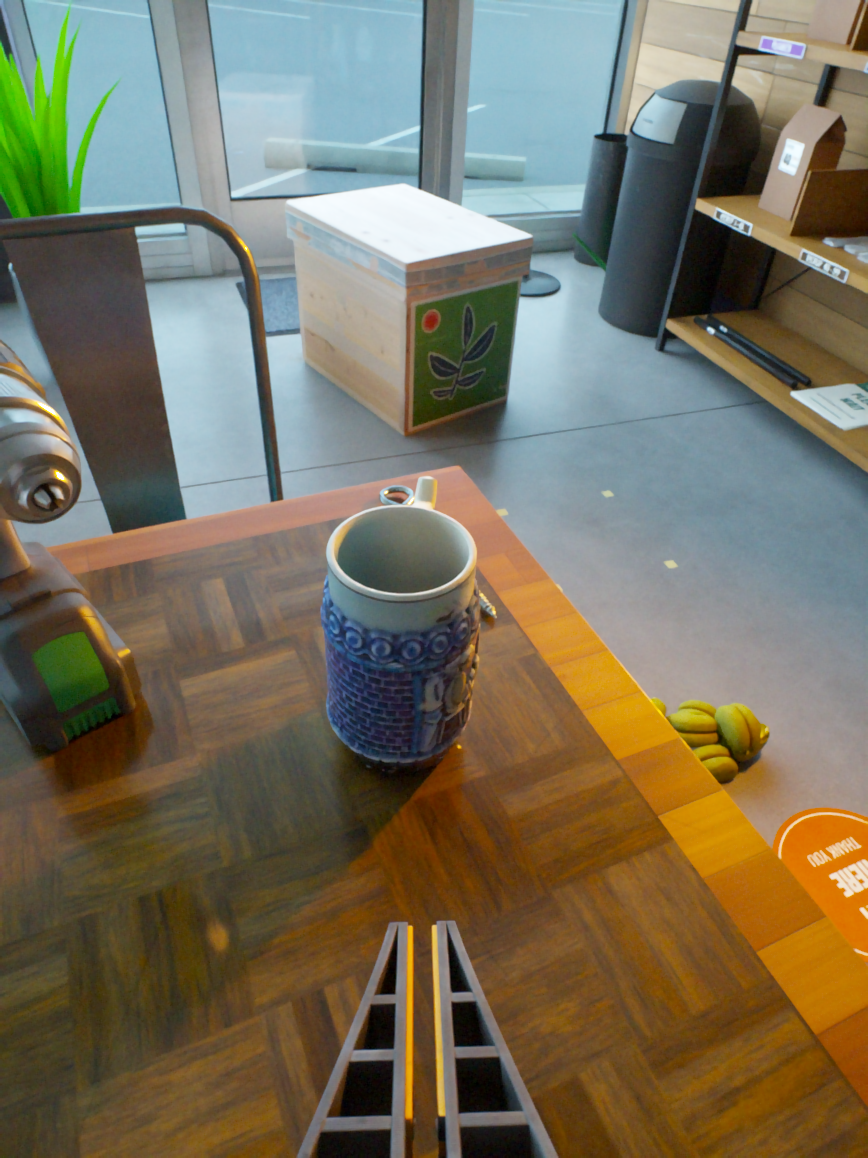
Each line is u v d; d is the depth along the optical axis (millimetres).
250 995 323
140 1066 301
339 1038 312
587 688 466
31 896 351
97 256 806
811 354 2408
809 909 365
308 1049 308
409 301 1880
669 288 2538
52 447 258
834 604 1677
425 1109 294
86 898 351
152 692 445
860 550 1832
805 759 1353
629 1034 318
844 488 2040
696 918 357
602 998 328
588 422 2255
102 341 841
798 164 2120
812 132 2072
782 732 1398
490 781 409
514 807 398
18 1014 313
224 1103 293
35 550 428
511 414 2271
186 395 2272
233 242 854
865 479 2080
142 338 857
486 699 453
